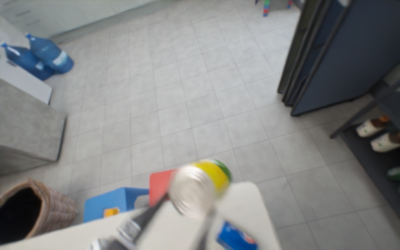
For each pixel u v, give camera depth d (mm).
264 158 1332
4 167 1571
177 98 1761
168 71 1959
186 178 256
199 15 2309
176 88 1823
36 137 1547
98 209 941
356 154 1100
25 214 1337
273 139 1383
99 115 1876
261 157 1340
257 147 1381
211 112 1608
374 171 1039
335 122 1344
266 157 1333
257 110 1523
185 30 2228
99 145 1700
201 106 1660
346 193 1134
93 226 627
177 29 2271
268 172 1283
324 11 772
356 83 1167
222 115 1571
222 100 1642
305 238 1075
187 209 253
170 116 1681
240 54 1854
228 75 1760
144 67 2071
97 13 2405
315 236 1070
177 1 2534
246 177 1298
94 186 1516
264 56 1776
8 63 1804
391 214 1049
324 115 1385
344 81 1113
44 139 1610
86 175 1581
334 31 749
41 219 1106
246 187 582
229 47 1934
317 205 1135
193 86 1789
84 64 2340
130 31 2471
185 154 1477
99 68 2238
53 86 2259
